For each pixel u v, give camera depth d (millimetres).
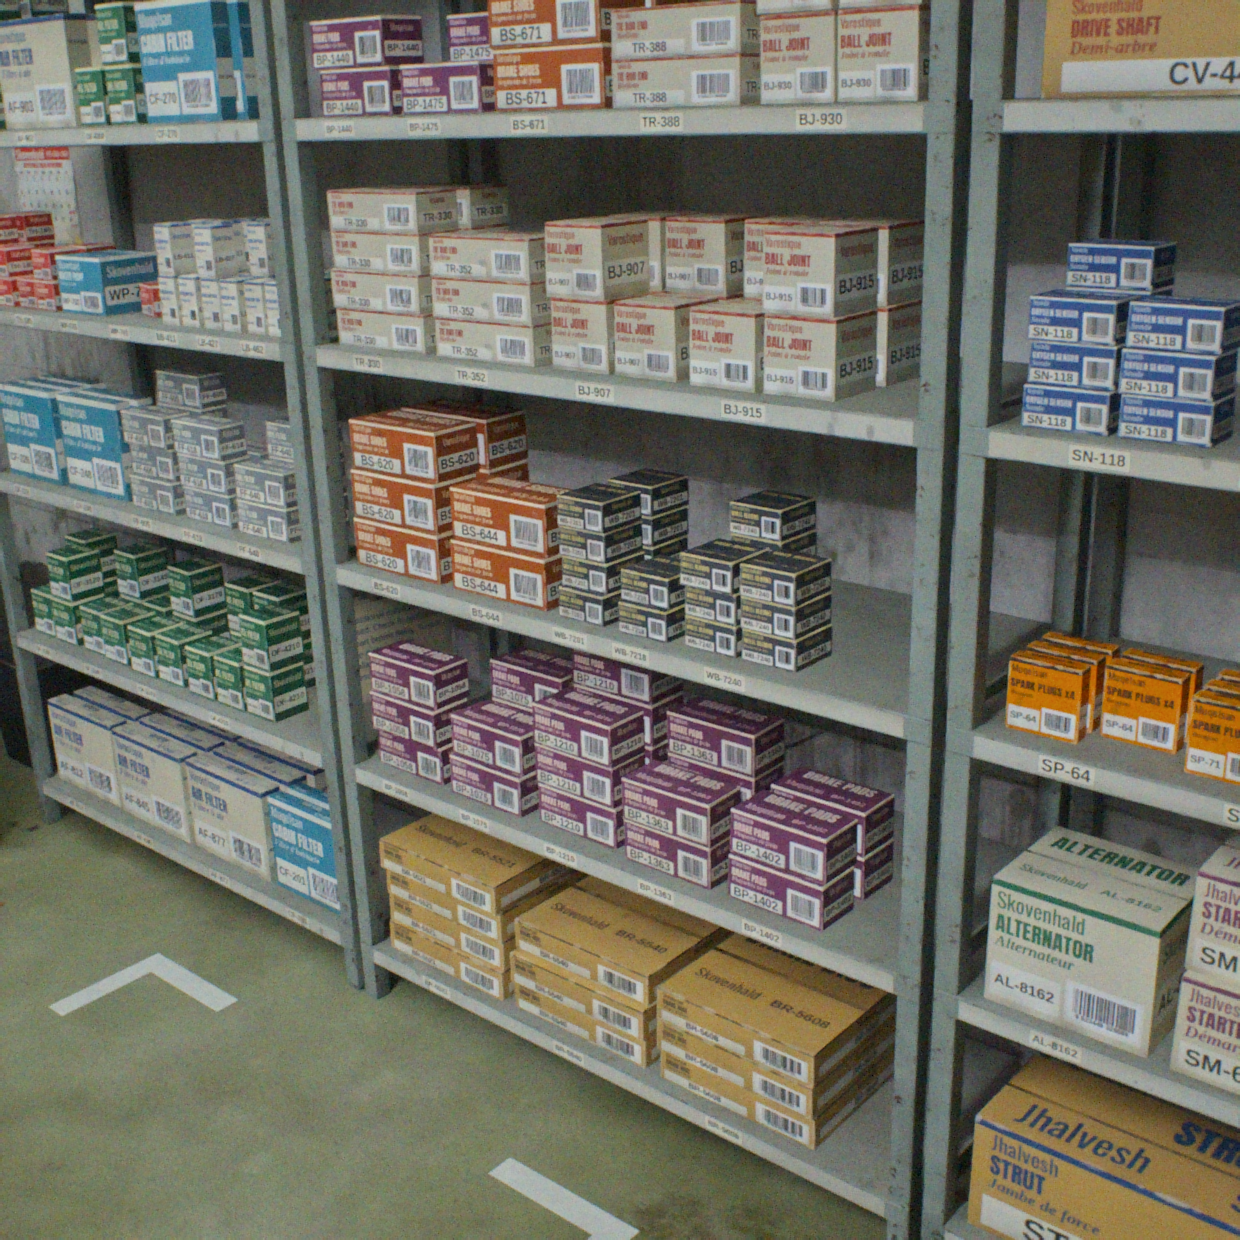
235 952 3082
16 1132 2545
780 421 1915
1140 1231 1918
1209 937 1745
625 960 2470
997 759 1838
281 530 2746
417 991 2928
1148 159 1938
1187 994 1769
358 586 2583
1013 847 2362
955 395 1773
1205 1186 1895
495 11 2085
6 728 3998
